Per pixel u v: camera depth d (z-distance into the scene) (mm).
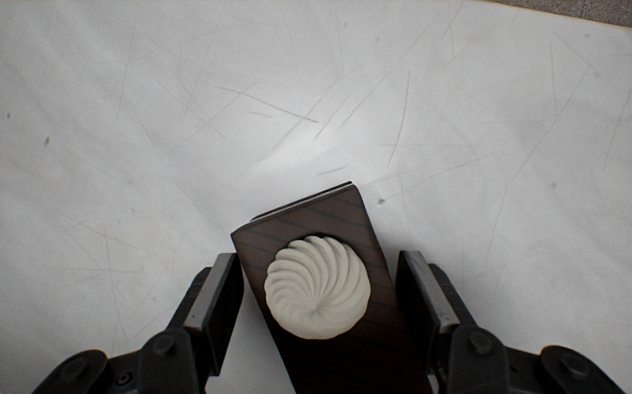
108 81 148
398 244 148
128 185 154
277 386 162
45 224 160
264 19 139
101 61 147
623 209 138
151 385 65
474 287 148
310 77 141
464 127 139
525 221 142
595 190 138
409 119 140
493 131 138
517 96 136
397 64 137
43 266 163
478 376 65
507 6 132
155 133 149
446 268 148
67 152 154
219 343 91
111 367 73
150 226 156
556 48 132
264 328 159
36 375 172
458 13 133
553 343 149
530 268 145
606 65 131
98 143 152
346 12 136
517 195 141
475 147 140
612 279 143
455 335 75
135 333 164
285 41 140
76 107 151
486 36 133
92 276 162
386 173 144
